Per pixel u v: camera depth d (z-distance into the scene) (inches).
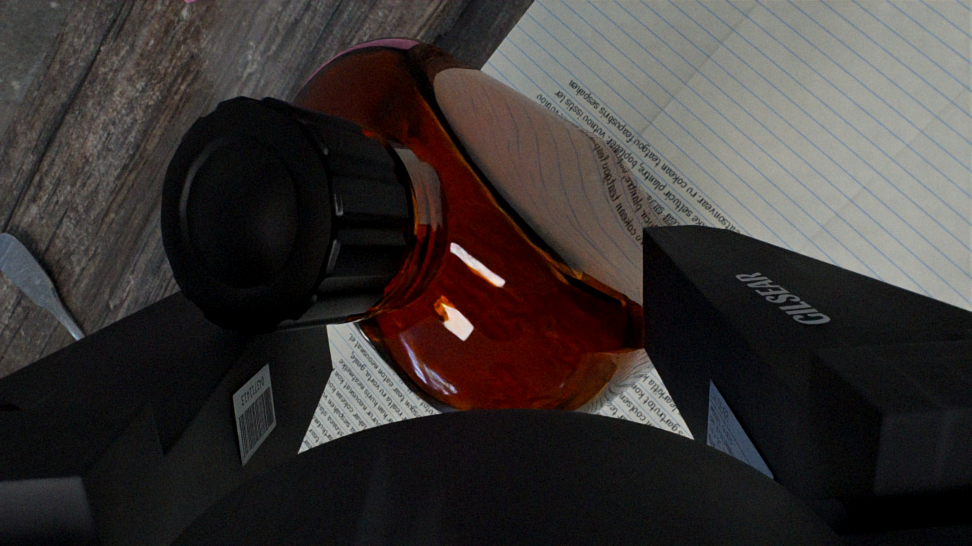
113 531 2.32
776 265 4.39
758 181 10.50
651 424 11.26
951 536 1.99
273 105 3.60
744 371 3.40
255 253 3.59
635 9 11.15
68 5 16.38
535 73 11.85
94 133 16.24
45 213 17.03
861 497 2.35
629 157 11.27
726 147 10.67
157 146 15.43
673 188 11.00
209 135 3.72
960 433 2.22
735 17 10.55
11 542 2.23
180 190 3.82
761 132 10.46
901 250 9.77
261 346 3.97
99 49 16.09
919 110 9.63
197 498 2.99
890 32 9.74
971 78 9.37
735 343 3.50
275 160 3.57
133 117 15.70
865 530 2.34
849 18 9.94
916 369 2.45
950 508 2.31
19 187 17.41
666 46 10.98
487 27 12.19
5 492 2.17
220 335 3.88
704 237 5.06
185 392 3.24
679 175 10.96
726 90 10.64
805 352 3.22
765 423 3.18
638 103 11.18
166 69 15.26
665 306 4.87
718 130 10.71
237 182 3.60
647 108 11.13
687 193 10.92
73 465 2.22
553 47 11.71
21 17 15.80
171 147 15.26
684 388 4.52
